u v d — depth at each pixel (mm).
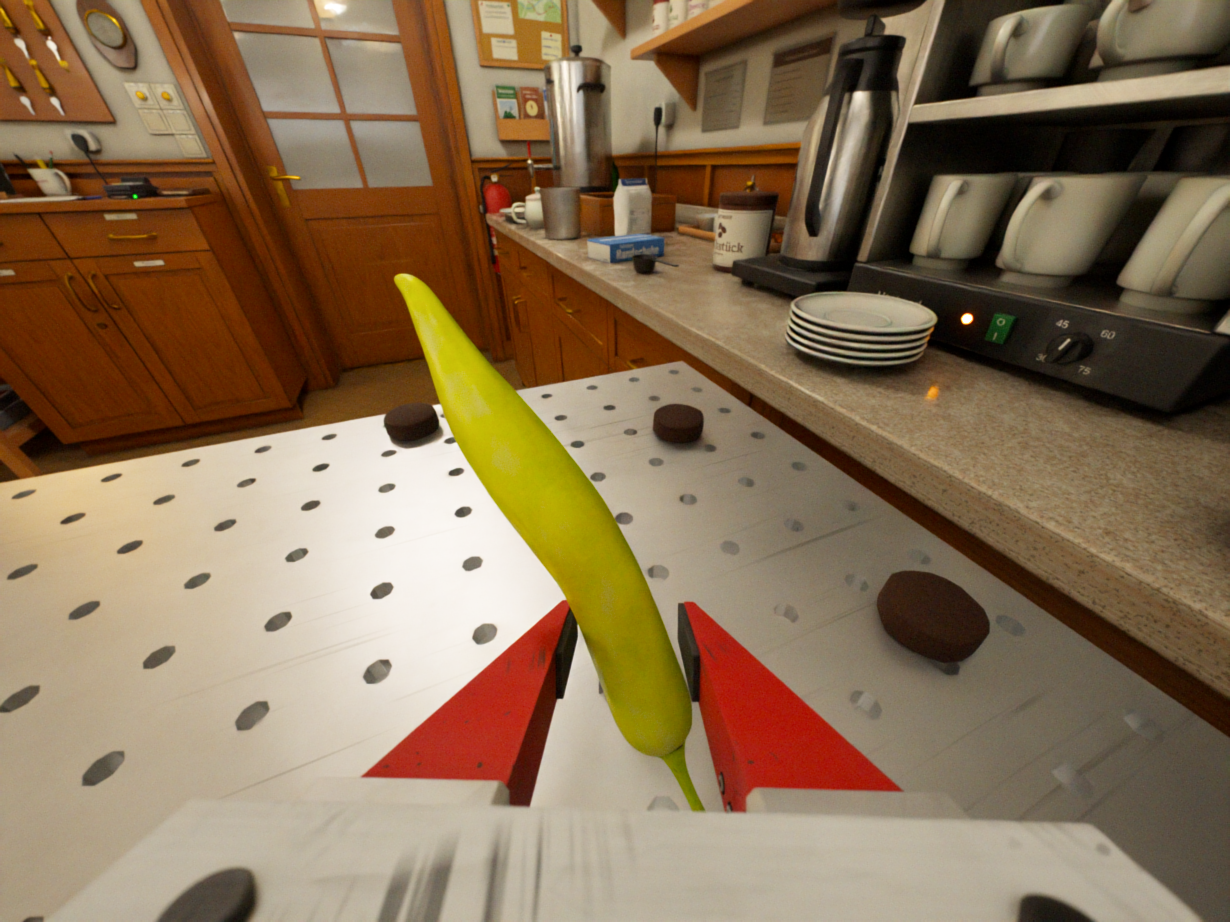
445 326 116
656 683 117
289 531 281
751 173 1292
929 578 220
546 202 1243
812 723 79
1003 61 405
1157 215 360
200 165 1884
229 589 243
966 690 191
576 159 1597
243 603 235
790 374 452
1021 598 230
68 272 1608
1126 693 189
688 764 169
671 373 494
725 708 83
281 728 182
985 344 450
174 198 1612
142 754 175
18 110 1636
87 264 1616
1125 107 357
